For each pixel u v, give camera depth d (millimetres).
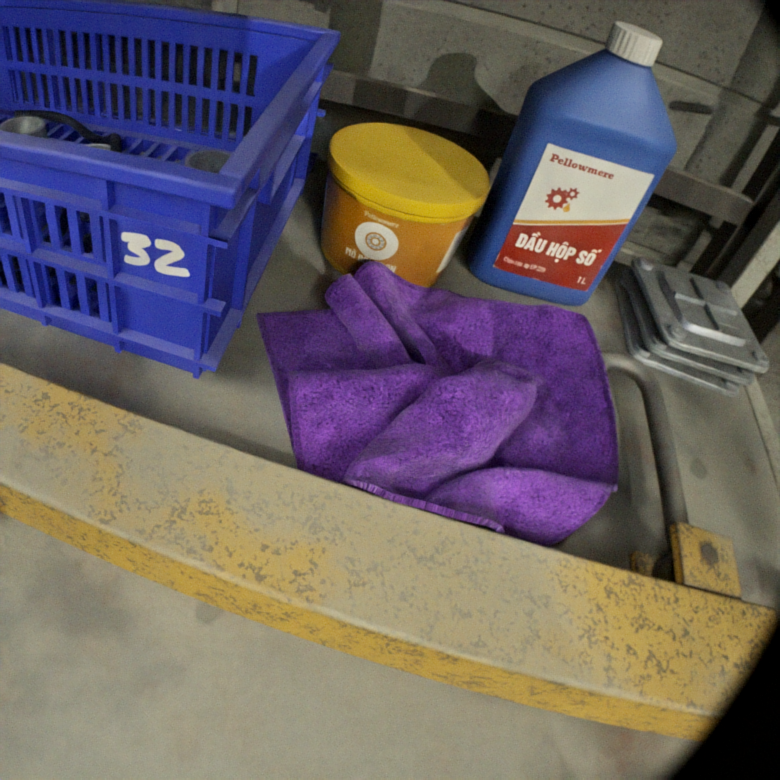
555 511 272
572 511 268
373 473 272
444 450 278
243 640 259
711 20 364
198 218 288
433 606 223
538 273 426
